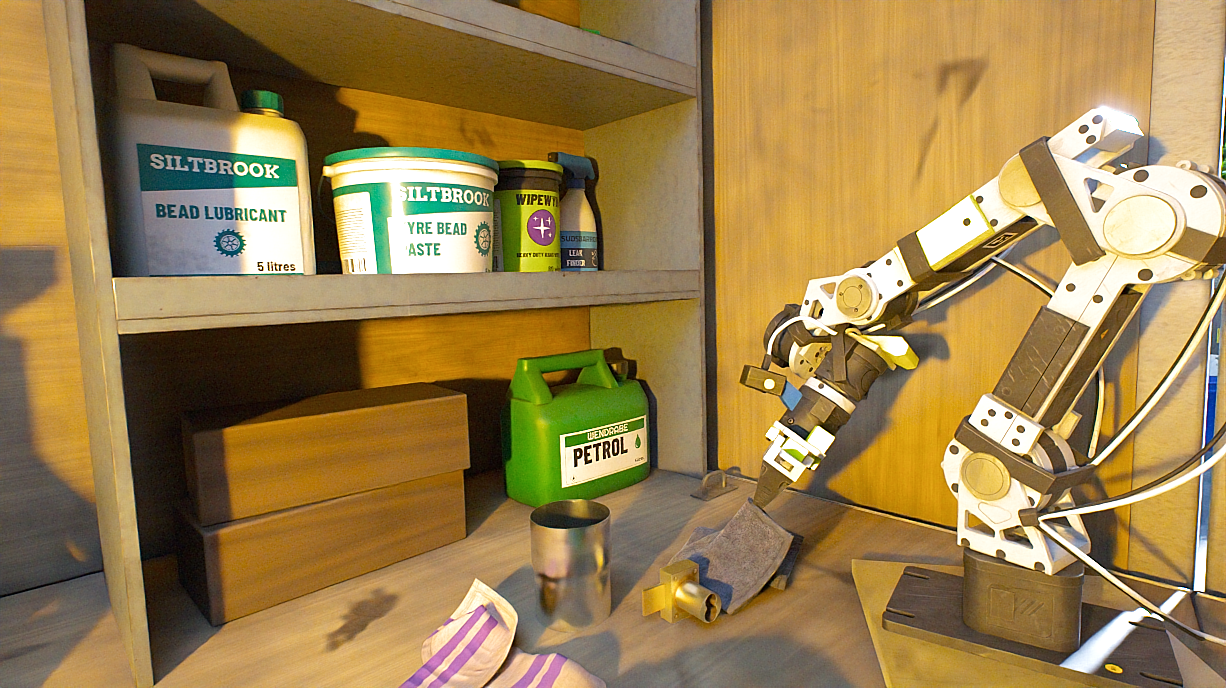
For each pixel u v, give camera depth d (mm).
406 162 744
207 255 669
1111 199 457
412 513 792
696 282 1029
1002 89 775
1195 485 682
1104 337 501
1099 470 737
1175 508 694
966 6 796
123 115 622
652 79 937
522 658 554
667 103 1038
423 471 789
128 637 562
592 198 1208
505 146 1142
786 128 992
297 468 699
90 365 618
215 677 561
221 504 655
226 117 685
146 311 534
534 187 957
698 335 1047
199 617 665
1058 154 486
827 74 936
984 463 543
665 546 808
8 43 696
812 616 632
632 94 982
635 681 538
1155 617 613
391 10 665
